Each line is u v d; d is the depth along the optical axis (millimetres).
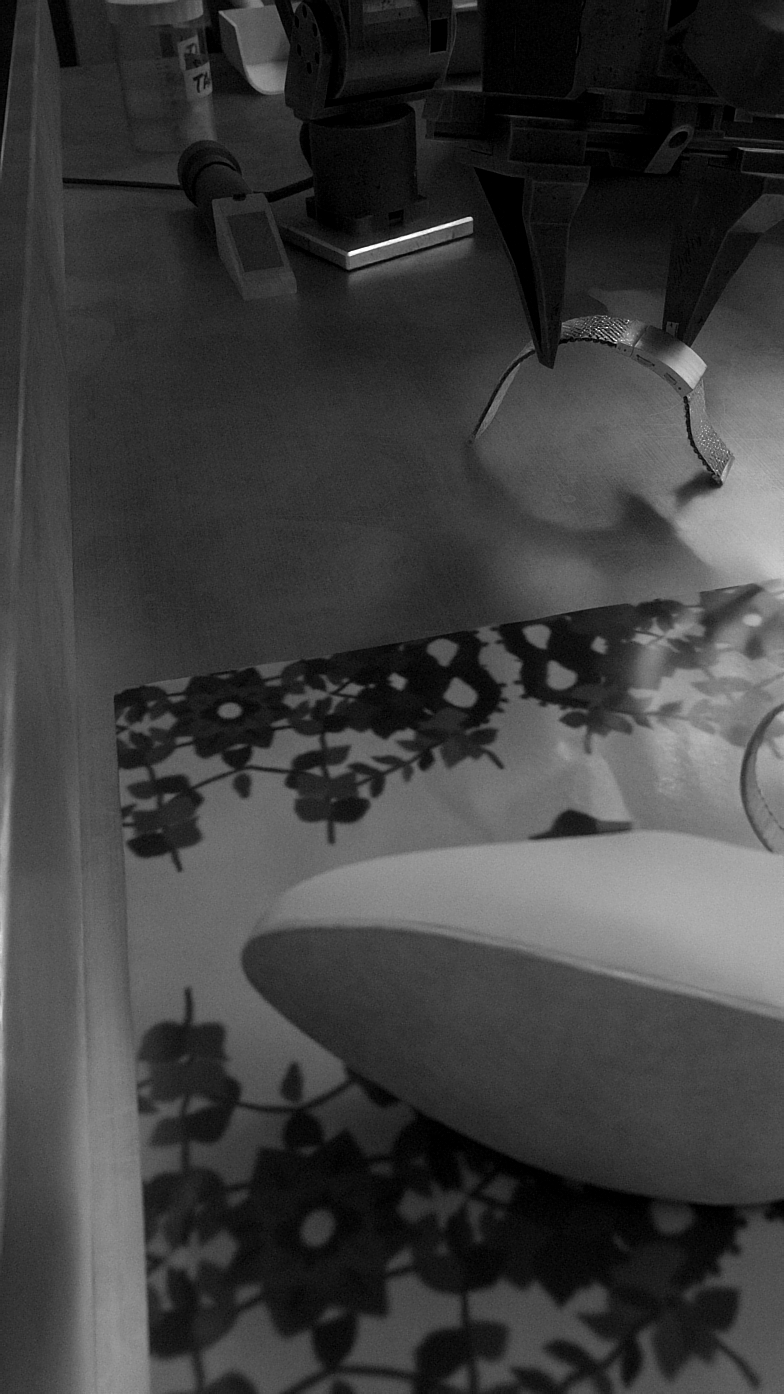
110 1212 279
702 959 230
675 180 819
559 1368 247
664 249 723
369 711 408
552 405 575
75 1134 273
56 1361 215
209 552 491
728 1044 232
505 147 439
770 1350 247
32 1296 206
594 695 408
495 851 254
